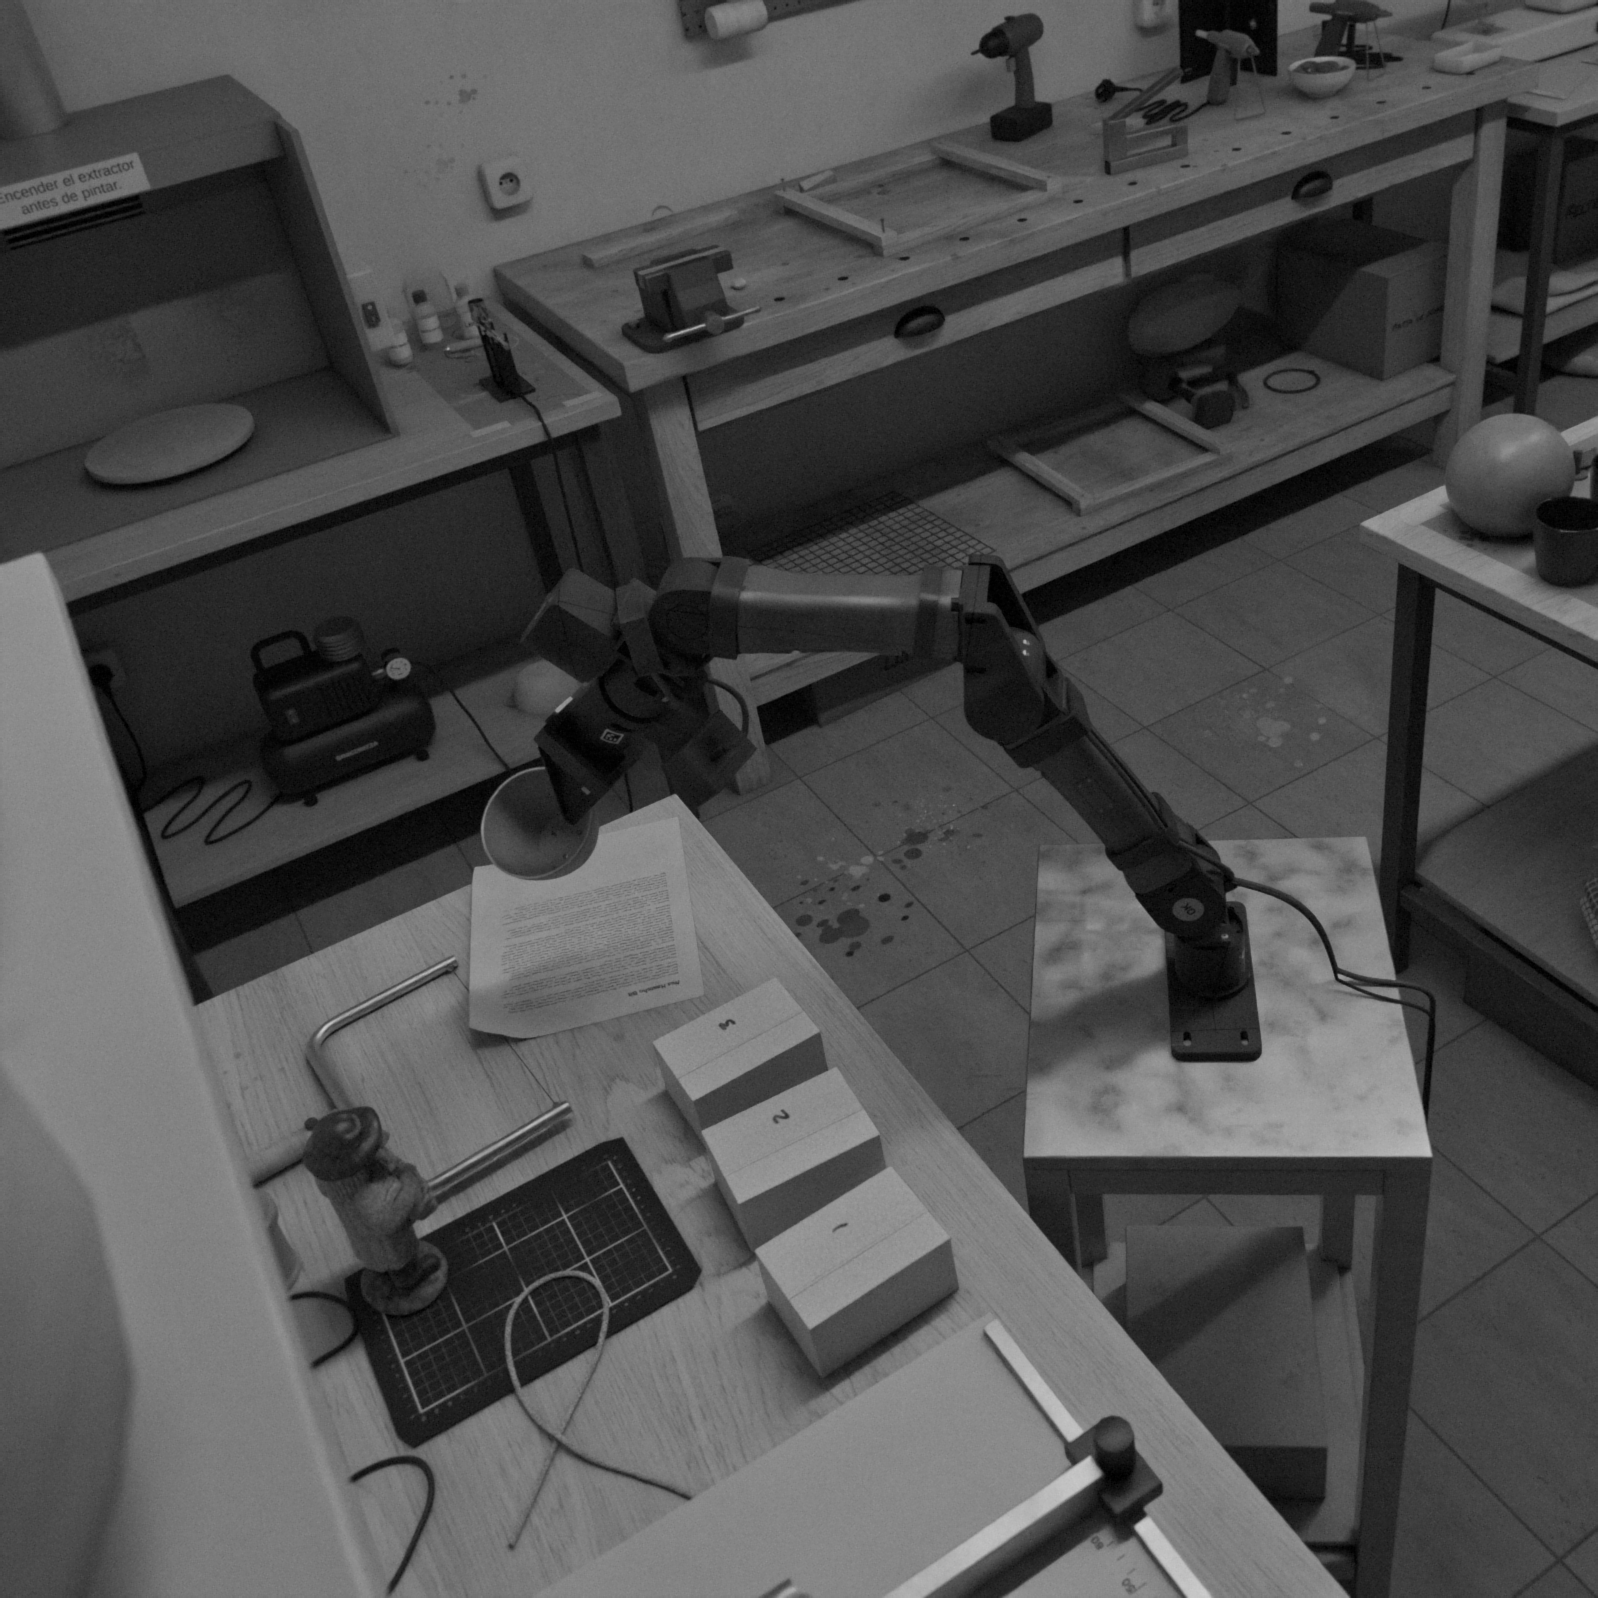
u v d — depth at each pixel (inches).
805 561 127.26
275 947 111.07
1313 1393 65.56
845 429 136.61
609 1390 45.94
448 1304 48.79
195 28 98.56
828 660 118.84
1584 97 130.81
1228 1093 52.40
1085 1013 55.95
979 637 46.81
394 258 111.04
